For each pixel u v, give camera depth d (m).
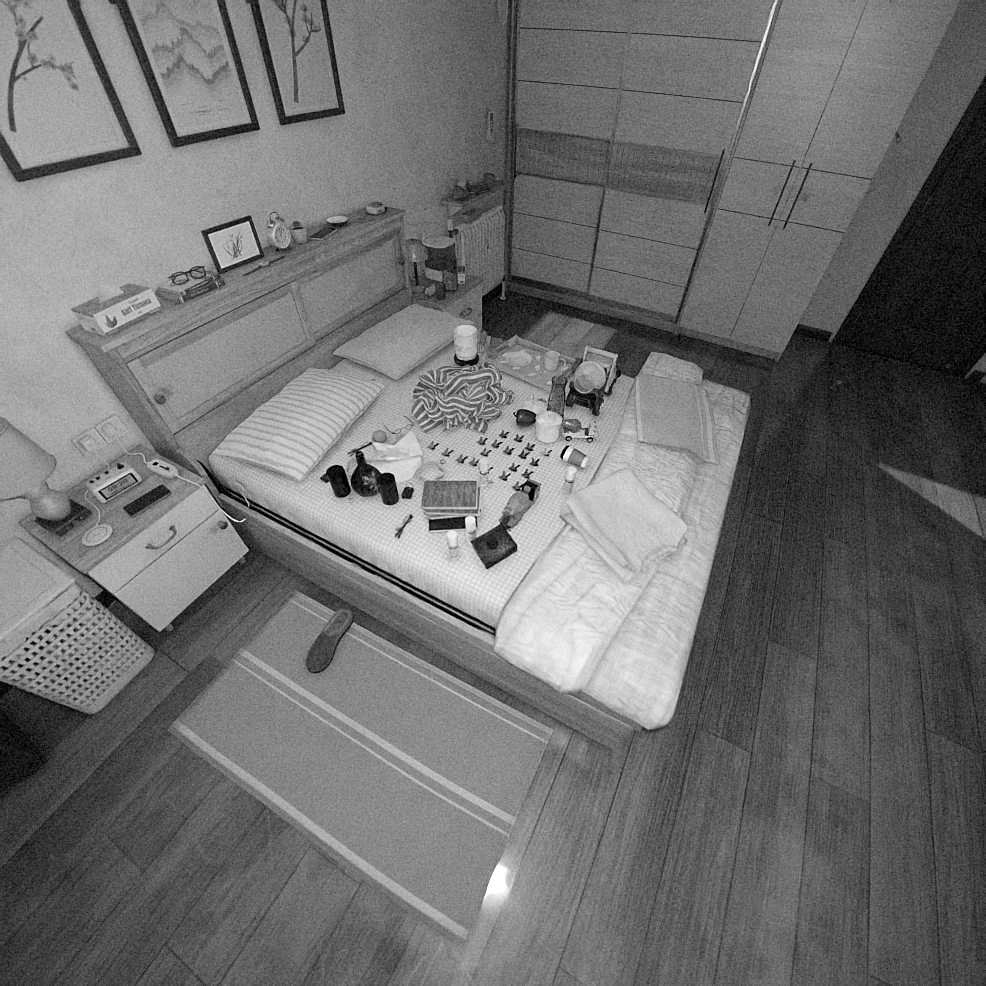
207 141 1.585
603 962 1.198
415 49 2.237
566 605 1.237
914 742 1.591
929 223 2.875
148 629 1.826
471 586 1.421
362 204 2.330
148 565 1.591
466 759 1.534
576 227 3.466
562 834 1.401
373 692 1.679
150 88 1.370
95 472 1.667
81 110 1.247
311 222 2.103
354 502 1.627
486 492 1.677
